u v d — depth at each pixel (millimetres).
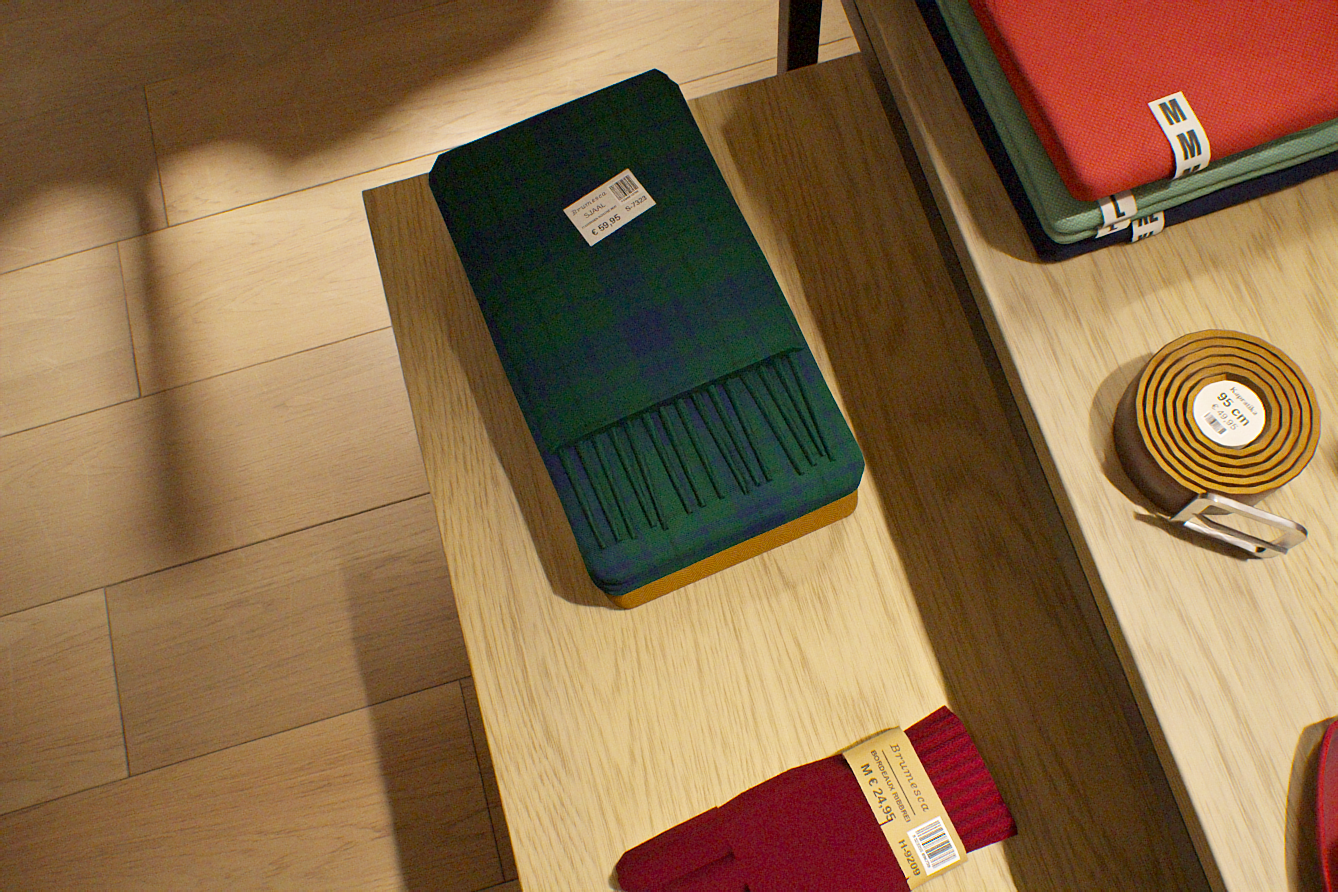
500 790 719
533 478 777
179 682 1195
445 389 799
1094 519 568
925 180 653
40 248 1352
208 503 1250
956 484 761
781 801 687
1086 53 551
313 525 1237
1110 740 709
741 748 719
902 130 667
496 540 766
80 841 1153
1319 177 615
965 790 683
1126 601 555
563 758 723
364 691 1183
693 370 692
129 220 1357
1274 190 604
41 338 1318
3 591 1233
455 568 762
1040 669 724
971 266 616
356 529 1234
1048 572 741
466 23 1414
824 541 755
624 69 1384
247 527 1240
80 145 1391
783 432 691
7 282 1341
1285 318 593
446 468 782
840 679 728
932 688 724
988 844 683
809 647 735
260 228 1346
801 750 717
